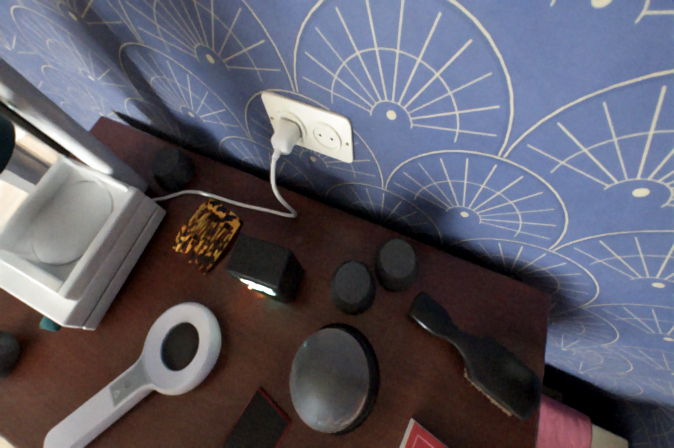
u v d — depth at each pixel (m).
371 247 0.496
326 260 0.492
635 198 0.276
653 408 0.764
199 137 0.583
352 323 0.452
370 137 0.364
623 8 0.173
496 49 0.220
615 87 0.208
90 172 0.485
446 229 0.471
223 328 0.462
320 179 0.513
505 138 0.282
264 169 0.578
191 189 0.561
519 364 0.383
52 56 0.562
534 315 0.440
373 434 0.398
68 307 0.425
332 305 0.464
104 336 0.468
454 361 0.424
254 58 0.336
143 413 0.424
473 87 0.253
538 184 0.312
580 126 0.241
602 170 0.266
